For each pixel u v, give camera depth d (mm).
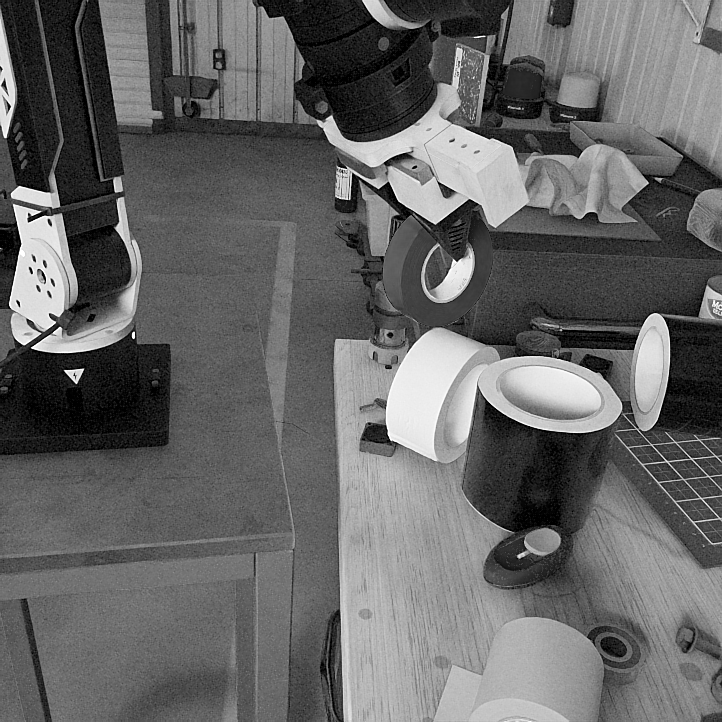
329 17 357
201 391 701
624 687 498
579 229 1041
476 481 625
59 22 513
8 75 506
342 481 657
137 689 1496
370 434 697
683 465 702
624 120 1731
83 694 1479
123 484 586
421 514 627
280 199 3966
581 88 1784
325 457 2157
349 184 3782
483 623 535
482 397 599
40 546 526
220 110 4913
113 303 644
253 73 4795
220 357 755
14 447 604
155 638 1600
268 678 625
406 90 388
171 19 4624
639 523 635
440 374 632
